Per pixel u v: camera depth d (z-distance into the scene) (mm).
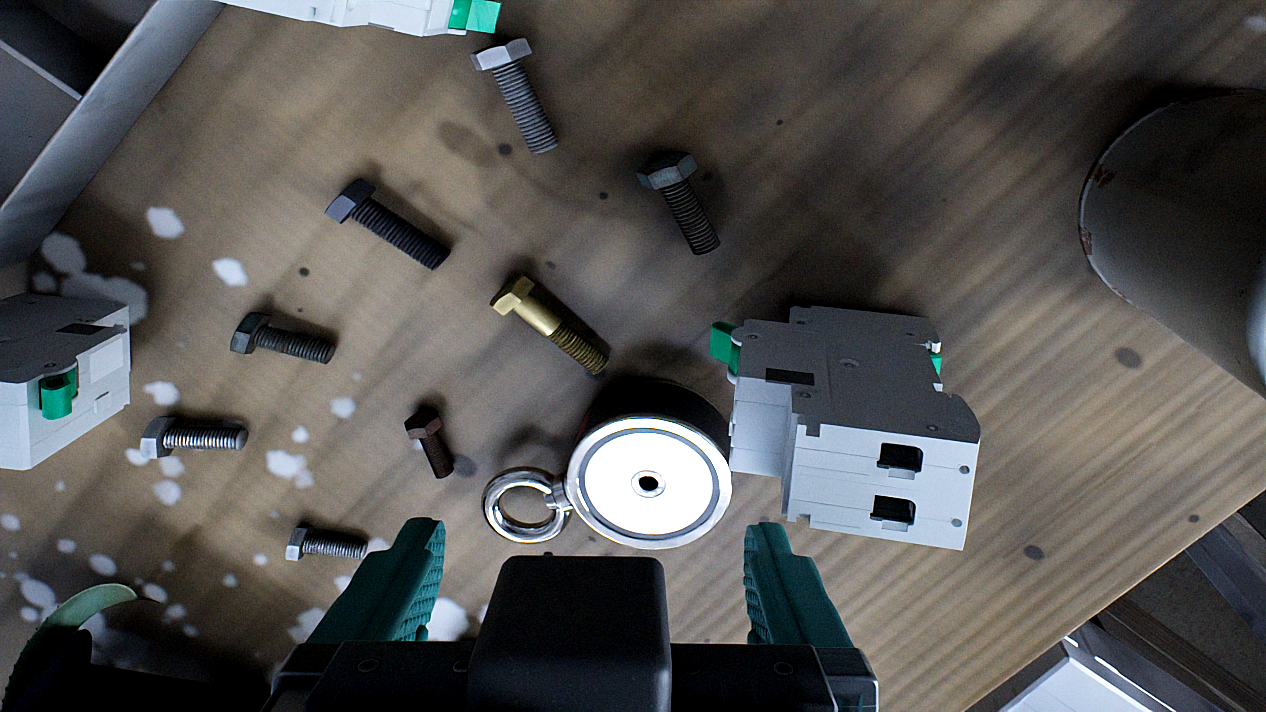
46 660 293
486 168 298
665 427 275
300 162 304
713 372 302
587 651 122
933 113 279
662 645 125
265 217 309
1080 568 300
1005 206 282
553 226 299
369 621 177
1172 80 270
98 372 284
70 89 268
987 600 306
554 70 290
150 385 326
